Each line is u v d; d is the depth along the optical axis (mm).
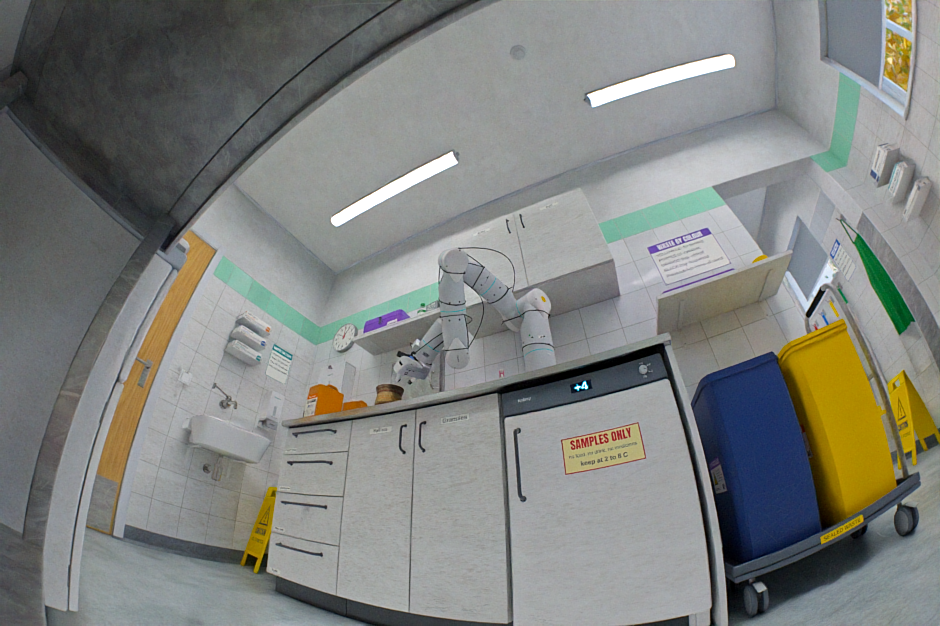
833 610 209
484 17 1592
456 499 1014
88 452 345
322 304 3182
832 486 486
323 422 1507
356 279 3183
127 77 296
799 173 1488
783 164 1475
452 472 1077
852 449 476
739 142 1758
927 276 584
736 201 2525
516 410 1081
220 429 1555
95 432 372
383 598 905
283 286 2785
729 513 715
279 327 2615
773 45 1283
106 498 1039
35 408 273
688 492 677
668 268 1637
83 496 305
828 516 476
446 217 2905
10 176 248
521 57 1761
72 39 199
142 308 526
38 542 158
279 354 2533
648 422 839
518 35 1677
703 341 1348
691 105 1887
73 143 346
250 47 317
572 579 701
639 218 1910
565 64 1807
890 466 352
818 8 663
